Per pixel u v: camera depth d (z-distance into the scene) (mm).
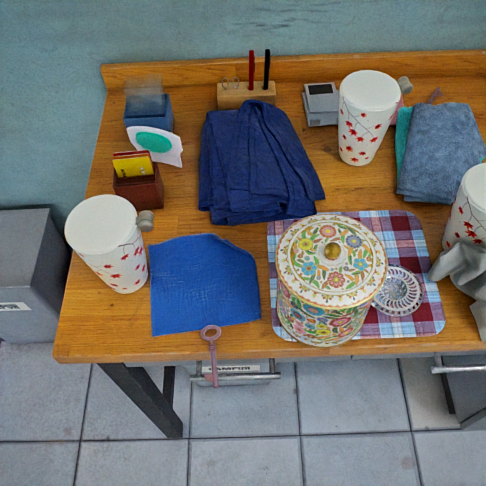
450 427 1256
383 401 1301
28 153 1067
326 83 880
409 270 654
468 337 614
